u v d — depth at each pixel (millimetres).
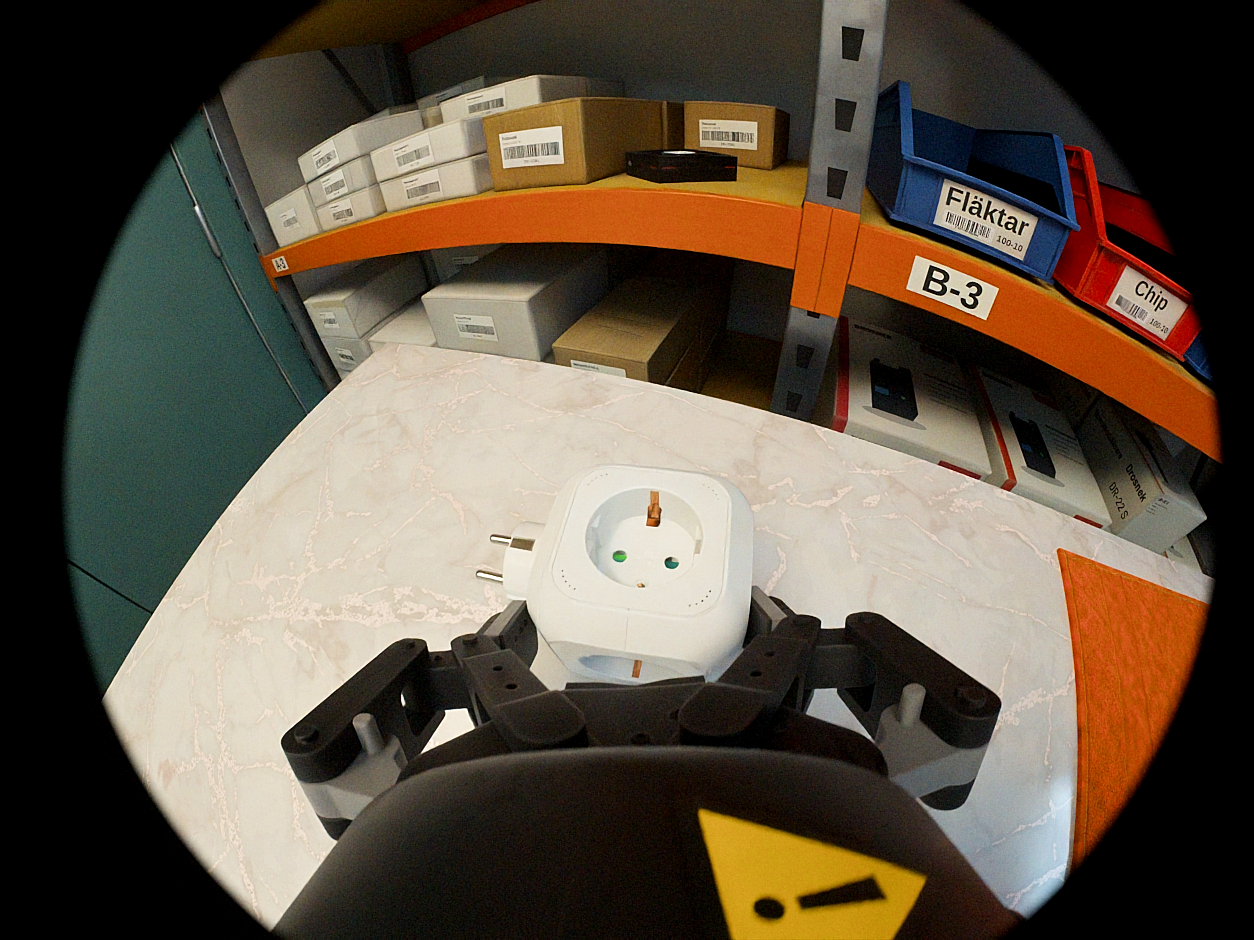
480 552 220
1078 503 291
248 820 102
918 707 58
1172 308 118
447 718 160
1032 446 350
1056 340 186
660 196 255
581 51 460
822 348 302
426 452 273
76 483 265
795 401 353
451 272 680
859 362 443
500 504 241
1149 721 97
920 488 235
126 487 366
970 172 290
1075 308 171
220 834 91
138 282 299
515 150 278
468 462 264
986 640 164
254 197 395
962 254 202
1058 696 132
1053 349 191
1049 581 178
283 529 232
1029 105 252
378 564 215
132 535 385
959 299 213
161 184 262
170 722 124
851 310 699
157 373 391
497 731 63
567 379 316
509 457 265
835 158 187
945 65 280
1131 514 250
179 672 148
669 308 504
